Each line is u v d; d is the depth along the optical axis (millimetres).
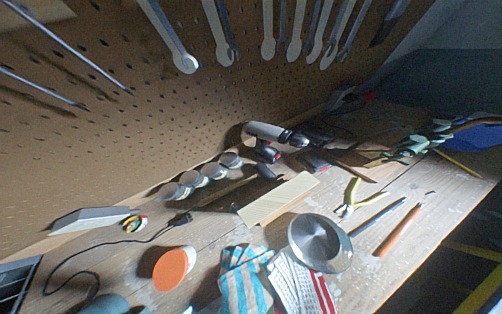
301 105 441
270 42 207
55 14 97
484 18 455
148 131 227
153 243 351
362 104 588
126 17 120
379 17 286
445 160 361
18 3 88
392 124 485
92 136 188
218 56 186
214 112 269
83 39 118
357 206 323
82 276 328
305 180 235
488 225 657
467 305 265
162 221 389
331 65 341
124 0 112
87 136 185
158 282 256
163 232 353
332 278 249
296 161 449
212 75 204
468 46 512
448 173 337
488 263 694
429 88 667
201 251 318
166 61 161
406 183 339
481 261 702
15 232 262
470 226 732
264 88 285
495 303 248
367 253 263
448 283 524
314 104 488
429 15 417
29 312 298
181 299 267
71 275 334
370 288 232
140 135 226
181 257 278
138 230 376
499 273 283
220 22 156
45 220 276
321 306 209
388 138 445
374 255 260
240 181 408
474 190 302
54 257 374
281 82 297
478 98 578
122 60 141
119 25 121
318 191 366
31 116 141
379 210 309
